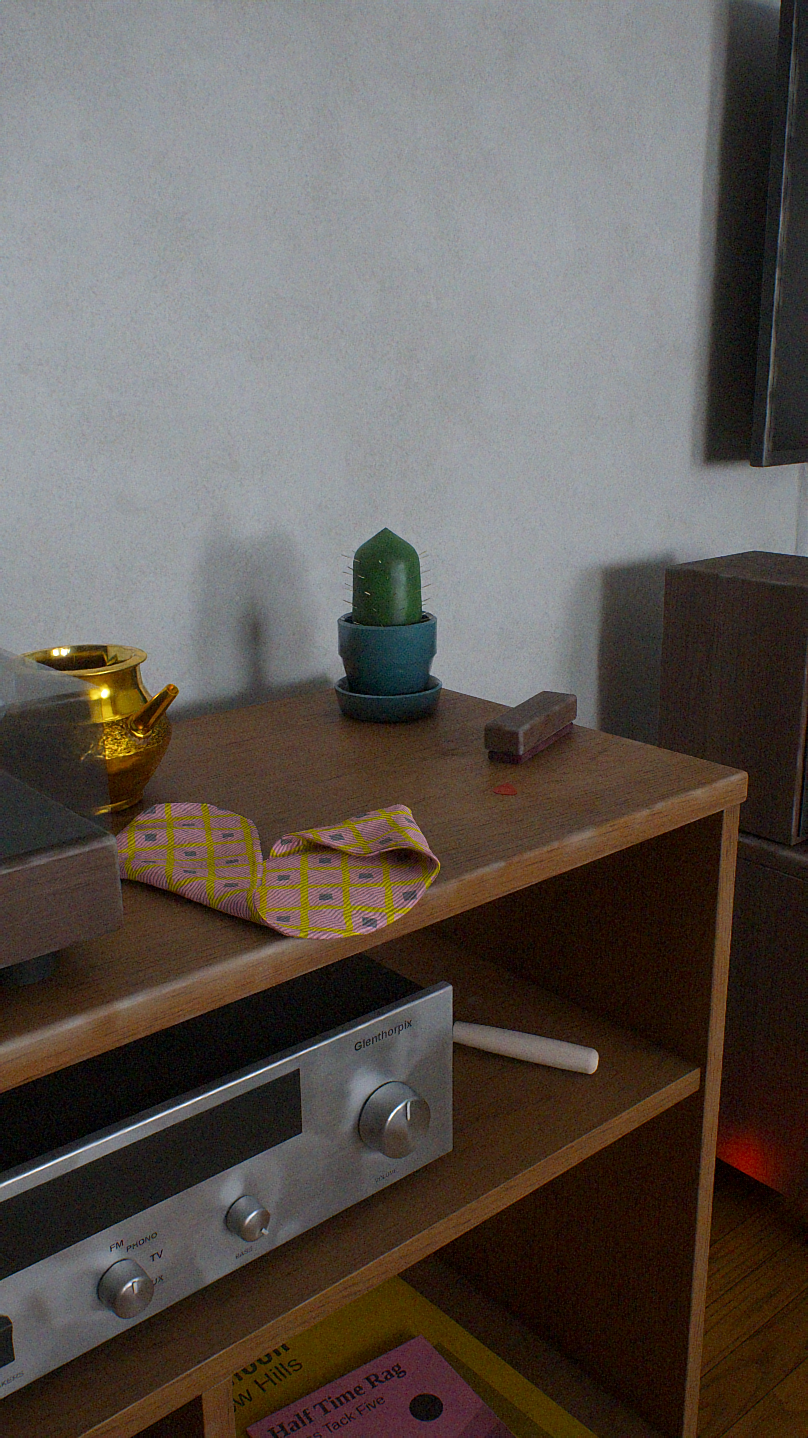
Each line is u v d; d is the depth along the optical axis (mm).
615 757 918
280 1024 762
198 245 1036
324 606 1202
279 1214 741
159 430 1048
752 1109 1406
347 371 1161
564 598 1426
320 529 1179
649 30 1324
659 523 1510
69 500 1009
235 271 1063
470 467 1288
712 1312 1373
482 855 739
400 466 1227
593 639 1475
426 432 1240
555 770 891
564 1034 996
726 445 1564
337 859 720
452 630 1321
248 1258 732
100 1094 692
